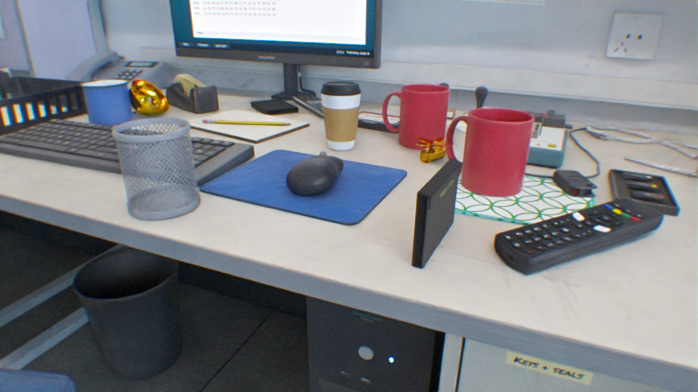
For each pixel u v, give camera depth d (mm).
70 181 599
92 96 838
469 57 996
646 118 905
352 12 897
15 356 1120
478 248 449
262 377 1244
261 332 1416
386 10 1028
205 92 958
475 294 377
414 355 551
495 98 1007
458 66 992
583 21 887
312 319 596
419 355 548
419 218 397
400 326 543
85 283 1205
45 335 1195
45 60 1207
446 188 425
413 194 573
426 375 556
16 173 625
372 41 903
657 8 832
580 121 956
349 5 894
